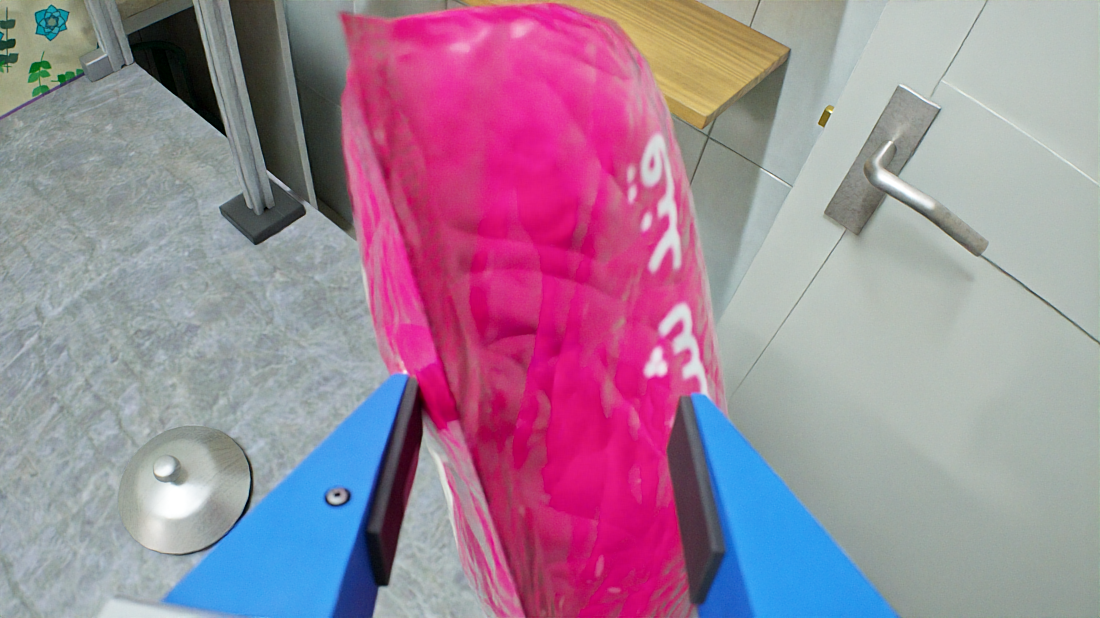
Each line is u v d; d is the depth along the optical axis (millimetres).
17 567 377
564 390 102
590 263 100
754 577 75
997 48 439
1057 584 672
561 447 104
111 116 659
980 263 550
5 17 577
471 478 112
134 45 1225
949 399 656
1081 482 584
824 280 688
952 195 532
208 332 514
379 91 70
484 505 115
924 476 740
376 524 82
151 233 568
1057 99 427
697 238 132
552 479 104
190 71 1470
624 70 105
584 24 103
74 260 537
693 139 892
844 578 75
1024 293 533
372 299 121
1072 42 396
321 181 1734
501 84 87
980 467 672
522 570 92
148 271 542
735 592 78
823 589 74
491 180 88
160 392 476
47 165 604
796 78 738
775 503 87
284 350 514
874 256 628
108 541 402
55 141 626
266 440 467
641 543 114
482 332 93
